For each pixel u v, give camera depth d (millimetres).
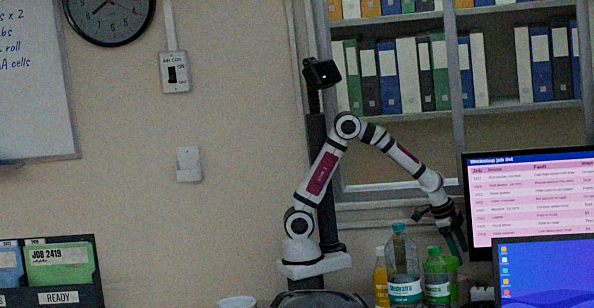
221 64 3534
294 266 3271
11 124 3672
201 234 3654
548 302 3065
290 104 3523
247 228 3625
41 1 3574
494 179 3207
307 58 3291
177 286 3703
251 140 3566
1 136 3685
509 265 3097
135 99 3601
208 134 3585
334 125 3256
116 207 3683
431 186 3283
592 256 3052
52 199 3714
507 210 3211
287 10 3445
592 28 3313
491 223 3225
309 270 3280
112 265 3725
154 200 3658
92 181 3679
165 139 3611
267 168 3575
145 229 3682
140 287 3725
